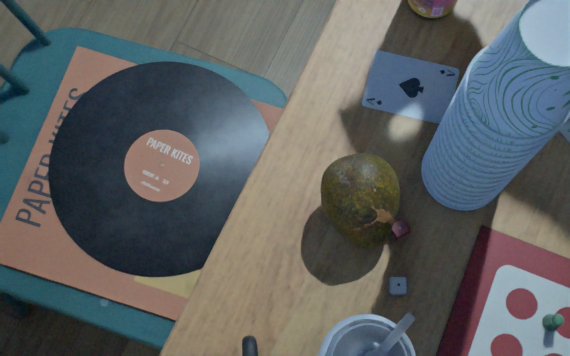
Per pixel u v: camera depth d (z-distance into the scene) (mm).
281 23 1709
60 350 1538
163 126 1165
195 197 1138
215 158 1153
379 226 775
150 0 1724
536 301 809
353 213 761
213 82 1182
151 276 1110
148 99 1176
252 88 1187
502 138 620
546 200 839
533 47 527
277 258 825
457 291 815
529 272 817
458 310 807
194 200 1137
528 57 526
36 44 1206
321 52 883
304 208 838
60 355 1535
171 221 1129
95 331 1546
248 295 815
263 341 803
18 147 1165
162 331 1097
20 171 1156
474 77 611
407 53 882
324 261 824
